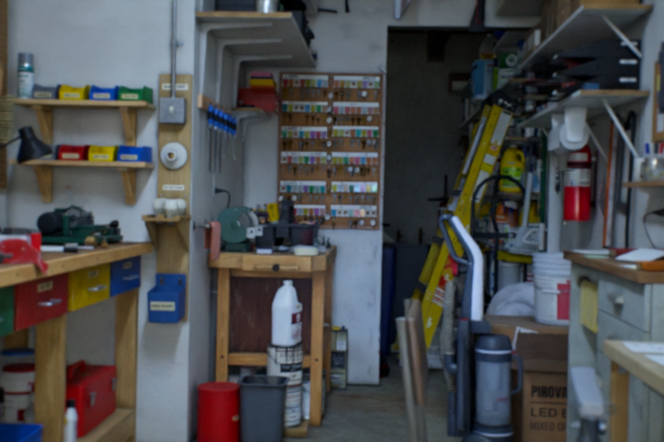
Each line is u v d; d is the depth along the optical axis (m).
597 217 4.258
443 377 5.505
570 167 4.272
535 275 4.127
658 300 2.446
